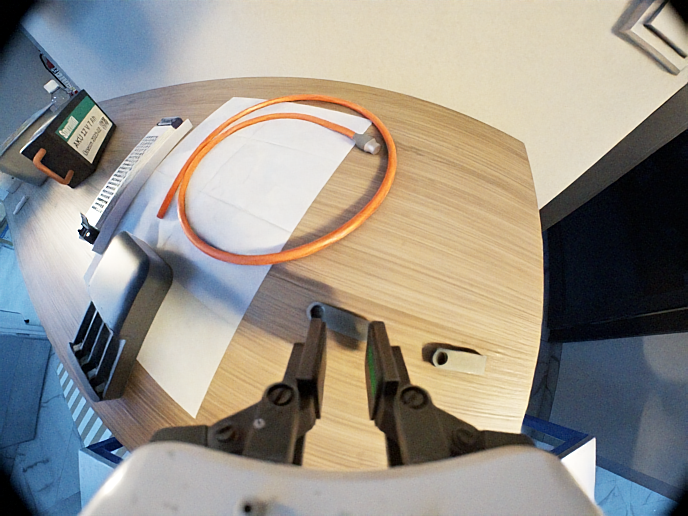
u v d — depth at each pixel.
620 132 0.112
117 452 0.537
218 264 0.133
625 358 0.444
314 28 0.165
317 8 0.141
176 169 0.168
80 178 0.168
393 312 0.125
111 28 0.138
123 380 0.091
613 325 0.539
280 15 0.152
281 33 0.176
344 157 0.169
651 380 0.306
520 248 0.143
